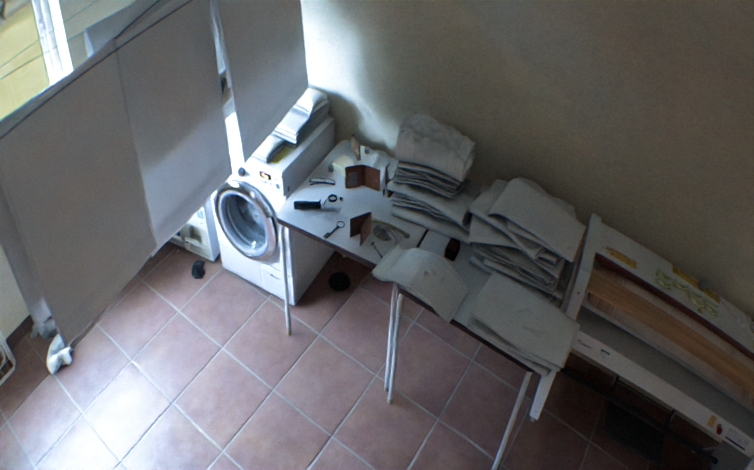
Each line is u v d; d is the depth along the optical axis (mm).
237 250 3241
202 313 3352
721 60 1493
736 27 1354
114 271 2045
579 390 2896
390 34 2505
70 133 1615
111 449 2816
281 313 3323
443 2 2231
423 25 2368
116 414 2944
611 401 2834
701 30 1493
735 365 1808
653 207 2123
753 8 1239
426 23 2352
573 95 2104
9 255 1746
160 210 2304
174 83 2055
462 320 2238
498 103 2380
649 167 2032
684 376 2111
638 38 1733
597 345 2273
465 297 2304
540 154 2394
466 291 2311
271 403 2957
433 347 3128
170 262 3635
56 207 1681
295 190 2783
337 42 2713
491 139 2522
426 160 2370
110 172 1841
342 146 3003
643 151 2012
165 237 2400
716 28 1433
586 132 2165
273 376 3059
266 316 3314
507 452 2712
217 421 2902
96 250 1922
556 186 2434
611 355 2245
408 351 3119
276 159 2757
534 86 2208
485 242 2285
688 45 1578
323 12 2641
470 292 2327
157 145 2131
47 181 1605
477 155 2628
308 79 2977
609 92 1974
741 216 1783
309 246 3240
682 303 1968
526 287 2289
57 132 1566
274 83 2515
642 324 2063
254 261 3302
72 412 2957
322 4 2613
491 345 2173
